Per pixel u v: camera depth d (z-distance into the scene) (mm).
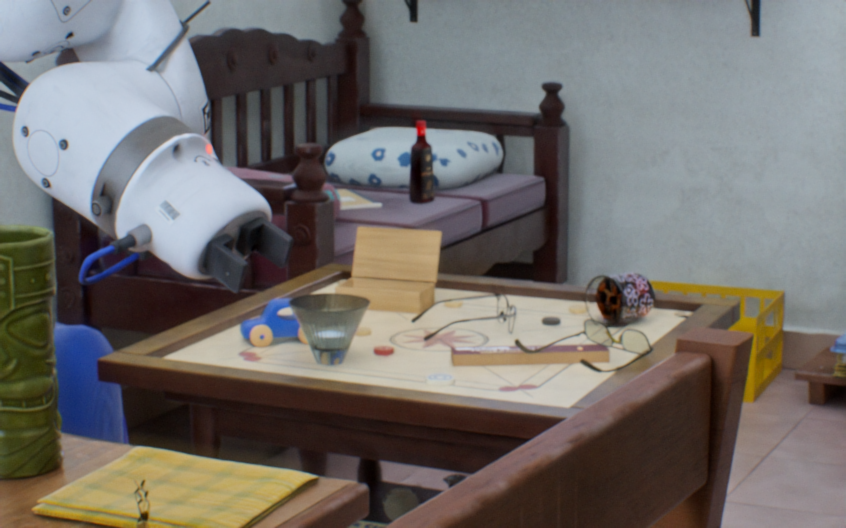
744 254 4528
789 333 4501
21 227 1332
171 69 1106
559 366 2649
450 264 3978
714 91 4499
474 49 4747
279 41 4315
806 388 4337
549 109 4439
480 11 4725
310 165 3396
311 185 3394
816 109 4400
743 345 1009
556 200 4463
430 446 2534
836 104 4377
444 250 3946
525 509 803
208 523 1190
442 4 4766
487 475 796
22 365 1284
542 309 3000
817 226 4441
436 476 3695
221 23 4223
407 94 4845
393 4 4824
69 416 3236
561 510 838
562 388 2533
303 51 4421
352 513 1282
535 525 814
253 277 3498
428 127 4585
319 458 3479
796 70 4406
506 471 801
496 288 3108
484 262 4141
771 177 4471
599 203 4667
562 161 4465
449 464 2526
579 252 4709
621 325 2893
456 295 3099
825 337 4464
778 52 4418
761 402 4222
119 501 1231
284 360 2672
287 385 2487
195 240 1017
